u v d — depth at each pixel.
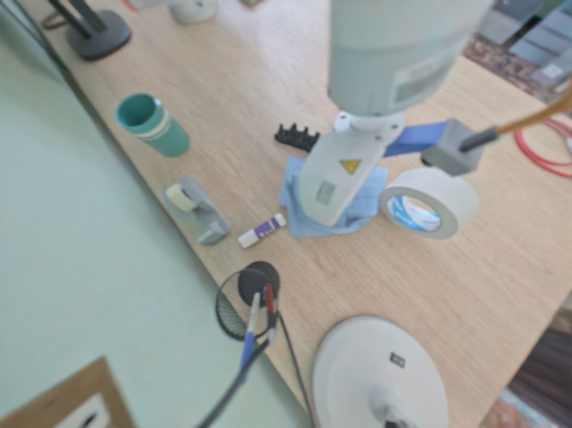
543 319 0.256
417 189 0.212
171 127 0.299
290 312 0.269
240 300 0.261
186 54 0.433
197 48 0.438
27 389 0.096
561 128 0.335
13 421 0.084
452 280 0.274
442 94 0.375
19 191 0.166
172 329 0.195
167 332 0.188
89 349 0.128
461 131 0.118
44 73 0.383
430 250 0.288
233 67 0.416
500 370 0.241
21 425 0.085
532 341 0.249
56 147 0.249
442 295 0.269
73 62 0.438
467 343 0.251
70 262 0.158
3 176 0.164
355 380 0.220
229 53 0.430
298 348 0.256
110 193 0.276
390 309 0.266
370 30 0.072
